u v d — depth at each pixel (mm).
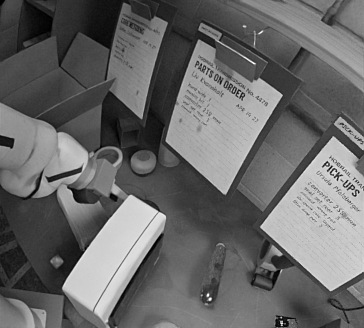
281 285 864
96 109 569
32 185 288
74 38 512
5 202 478
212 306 727
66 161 338
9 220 476
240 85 391
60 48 492
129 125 742
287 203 508
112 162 735
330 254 536
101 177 436
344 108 611
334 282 579
